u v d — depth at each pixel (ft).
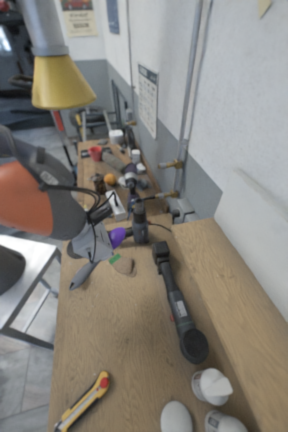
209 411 1.619
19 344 4.430
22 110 16.335
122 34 4.632
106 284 2.436
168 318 2.140
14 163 1.007
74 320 2.140
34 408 3.682
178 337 1.948
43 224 1.097
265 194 1.162
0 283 2.315
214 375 1.401
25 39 18.756
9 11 9.763
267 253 1.191
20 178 0.949
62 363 1.866
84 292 2.366
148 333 2.038
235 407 1.633
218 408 1.630
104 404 1.658
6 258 2.388
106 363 1.861
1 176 0.911
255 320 1.144
